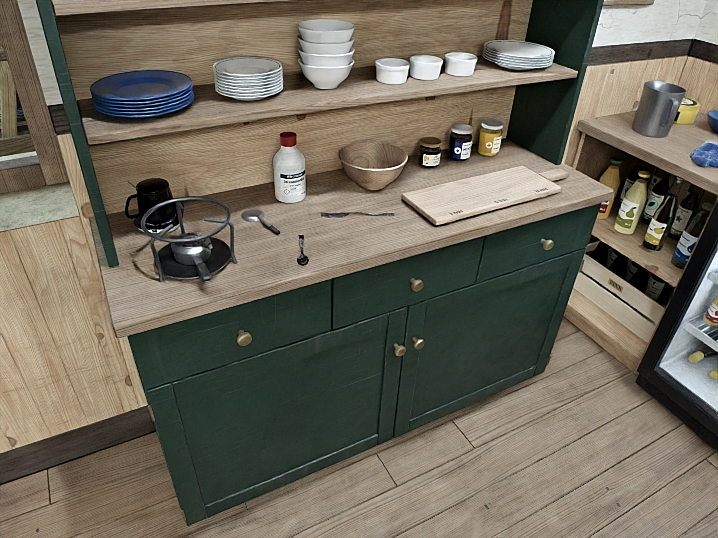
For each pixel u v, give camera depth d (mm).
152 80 1185
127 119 1102
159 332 1109
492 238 1471
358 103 1271
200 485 1455
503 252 1530
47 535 1564
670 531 1650
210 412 1320
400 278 1378
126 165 1331
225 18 1256
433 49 1576
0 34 1241
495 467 1827
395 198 1505
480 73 1491
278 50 1359
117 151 1302
